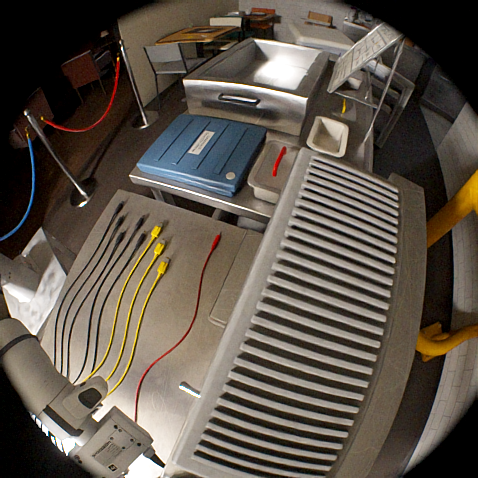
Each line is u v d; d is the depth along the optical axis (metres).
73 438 0.171
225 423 0.118
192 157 0.576
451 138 1.547
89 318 0.454
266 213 0.562
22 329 0.193
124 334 0.448
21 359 0.164
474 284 1.037
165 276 0.501
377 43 0.409
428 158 1.906
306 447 0.110
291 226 0.169
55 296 0.639
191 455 0.107
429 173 1.808
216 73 0.678
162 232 0.543
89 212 1.594
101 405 0.299
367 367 0.125
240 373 0.127
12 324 0.179
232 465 0.104
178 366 0.428
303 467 0.104
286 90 0.556
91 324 0.452
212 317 0.398
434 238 0.673
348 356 0.134
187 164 0.566
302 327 0.142
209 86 0.603
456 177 1.467
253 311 0.146
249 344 0.138
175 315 0.469
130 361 0.423
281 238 0.166
